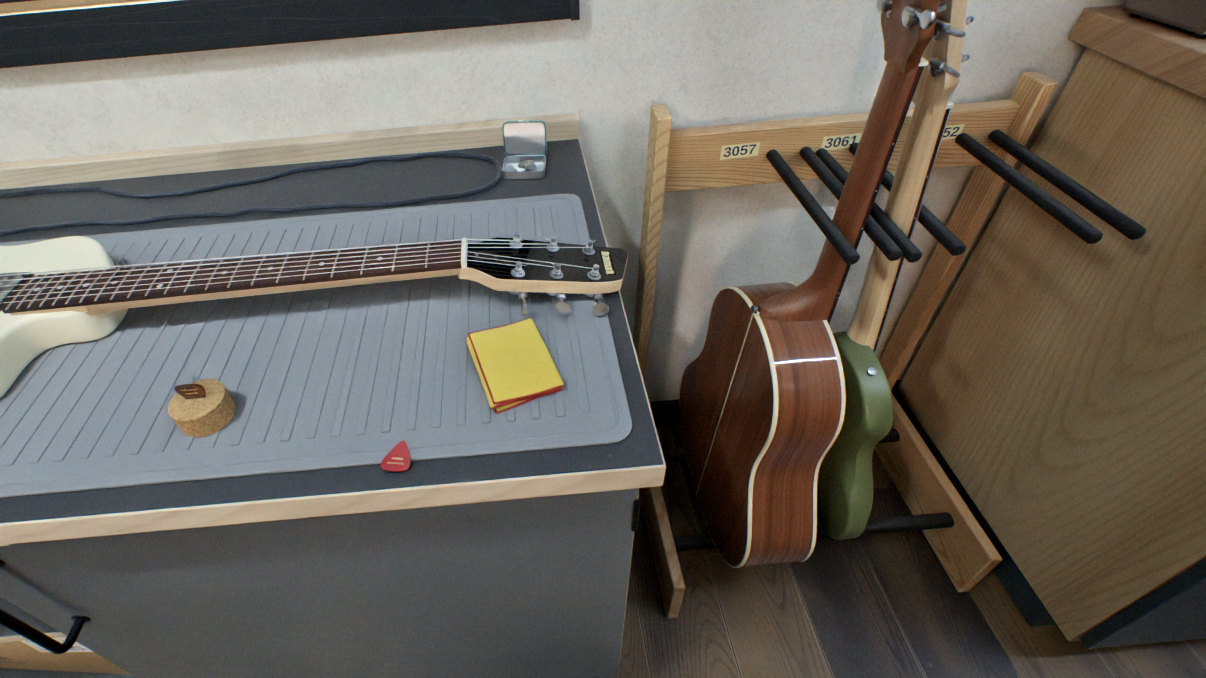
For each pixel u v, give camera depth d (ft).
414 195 2.652
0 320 1.918
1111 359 2.858
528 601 2.251
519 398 1.686
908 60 1.988
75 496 1.589
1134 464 2.792
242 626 2.245
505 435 1.631
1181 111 2.464
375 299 2.105
